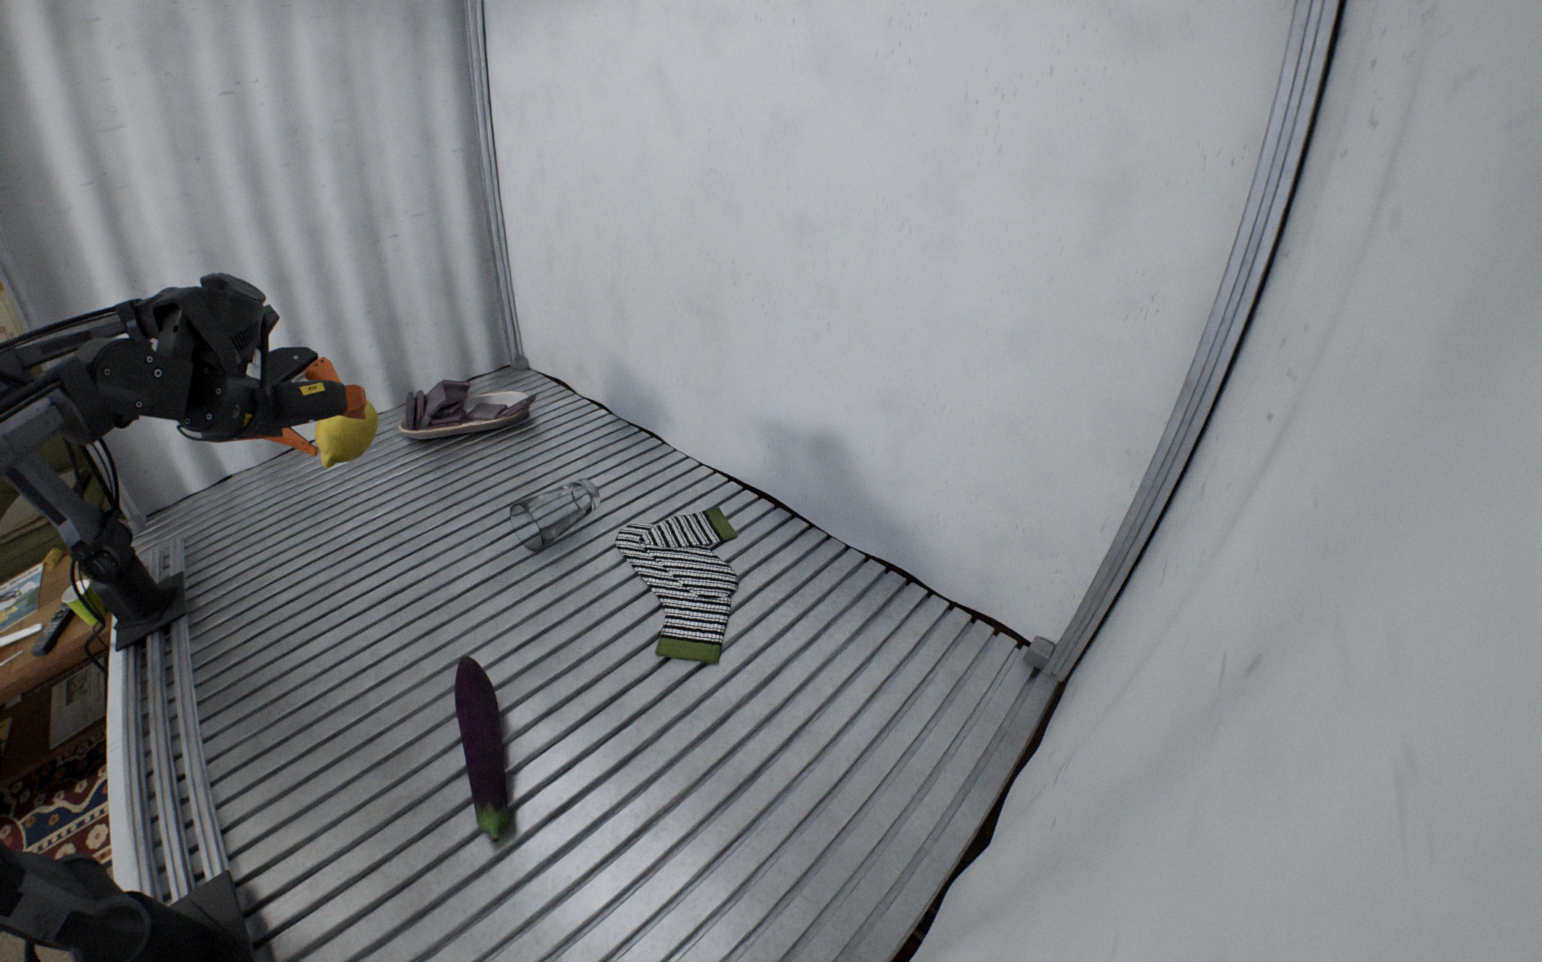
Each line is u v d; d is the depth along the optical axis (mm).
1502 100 56
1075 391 530
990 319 558
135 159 587
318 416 435
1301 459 146
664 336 944
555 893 432
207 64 603
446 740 549
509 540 831
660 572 783
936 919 415
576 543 832
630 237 901
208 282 488
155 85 554
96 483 1510
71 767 991
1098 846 148
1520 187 51
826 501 847
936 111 487
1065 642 613
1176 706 177
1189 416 428
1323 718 69
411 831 460
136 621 579
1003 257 517
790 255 704
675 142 732
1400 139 108
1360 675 63
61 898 188
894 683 645
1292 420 165
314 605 696
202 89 619
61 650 796
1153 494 481
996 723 596
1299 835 60
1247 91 302
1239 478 241
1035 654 653
